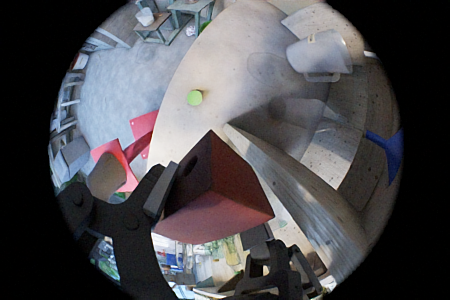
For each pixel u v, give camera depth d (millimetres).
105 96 650
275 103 284
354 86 170
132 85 754
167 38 628
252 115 284
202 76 217
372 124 78
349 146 213
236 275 313
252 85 250
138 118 916
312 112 328
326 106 328
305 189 57
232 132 209
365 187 80
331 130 298
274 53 217
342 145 243
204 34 165
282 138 338
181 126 254
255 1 101
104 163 304
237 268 396
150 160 267
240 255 449
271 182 87
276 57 224
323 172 295
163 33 574
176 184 53
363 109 149
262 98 270
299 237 260
